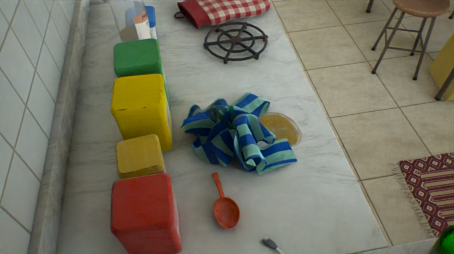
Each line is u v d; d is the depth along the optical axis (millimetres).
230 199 651
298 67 914
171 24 1054
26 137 604
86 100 854
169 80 894
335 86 2158
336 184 688
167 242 562
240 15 1035
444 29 2508
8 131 548
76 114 825
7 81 569
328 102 2073
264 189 684
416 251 600
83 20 1026
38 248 557
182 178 705
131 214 520
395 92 2112
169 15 1086
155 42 765
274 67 916
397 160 1797
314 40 2462
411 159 1799
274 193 678
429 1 1889
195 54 959
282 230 630
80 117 819
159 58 732
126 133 687
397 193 1676
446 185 1685
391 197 1663
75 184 702
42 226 581
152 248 569
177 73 910
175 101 845
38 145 645
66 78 818
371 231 624
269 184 691
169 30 1034
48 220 603
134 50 748
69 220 652
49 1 816
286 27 2570
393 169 1758
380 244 609
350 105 2053
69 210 665
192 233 630
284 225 636
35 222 586
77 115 823
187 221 645
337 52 2370
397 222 1582
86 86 887
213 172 712
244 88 868
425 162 1771
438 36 2457
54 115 743
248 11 1038
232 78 893
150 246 562
